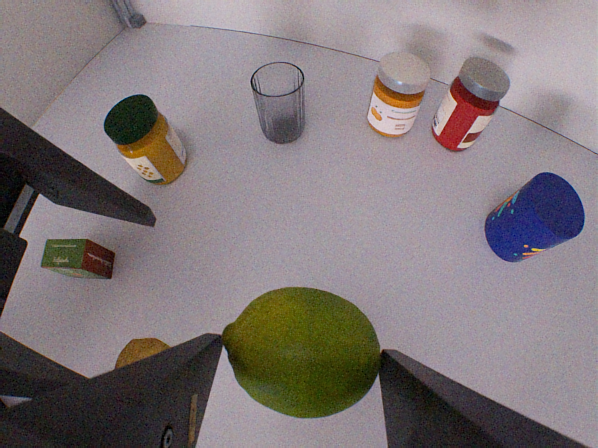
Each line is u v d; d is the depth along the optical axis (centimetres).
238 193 38.4
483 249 33.4
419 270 33.0
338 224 35.9
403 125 37.4
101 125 45.8
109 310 33.0
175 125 44.0
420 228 35.1
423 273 32.8
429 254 33.7
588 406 23.9
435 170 38.2
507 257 31.5
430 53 41.2
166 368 7.2
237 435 27.0
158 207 38.4
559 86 33.4
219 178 39.5
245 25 51.6
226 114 44.1
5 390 7.3
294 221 36.4
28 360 9.2
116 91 49.2
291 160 39.9
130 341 30.7
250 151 40.9
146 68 51.1
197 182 39.5
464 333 29.7
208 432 27.2
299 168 39.3
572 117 36.0
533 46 31.0
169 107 45.8
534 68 33.6
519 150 38.9
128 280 34.5
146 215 12.5
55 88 50.1
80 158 43.2
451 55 39.6
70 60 50.5
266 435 26.9
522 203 26.4
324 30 46.2
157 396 5.9
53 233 37.9
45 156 9.8
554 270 31.3
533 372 26.8
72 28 47.2
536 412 24.8
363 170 38.7
